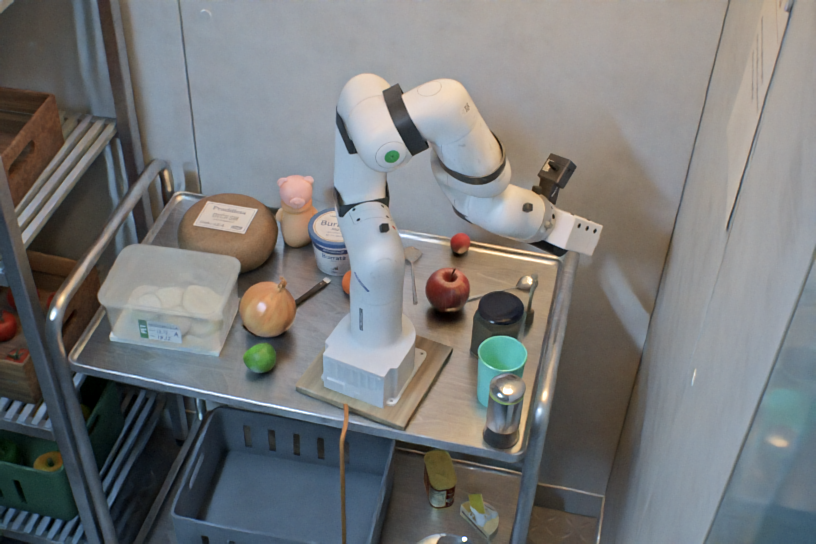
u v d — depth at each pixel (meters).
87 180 2.213
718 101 1.568
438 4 1.769
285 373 1.739
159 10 1.898
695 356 1.298
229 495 2.319
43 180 1.914
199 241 1.863
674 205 1.926
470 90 1.865
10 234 1.661
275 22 1.862
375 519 2.119
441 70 1.852
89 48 1.988
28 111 1.945
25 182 1.860
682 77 1.755
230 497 2.315
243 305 1.754
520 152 1.927
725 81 1.517
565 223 1.612
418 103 1.399
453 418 1.683
